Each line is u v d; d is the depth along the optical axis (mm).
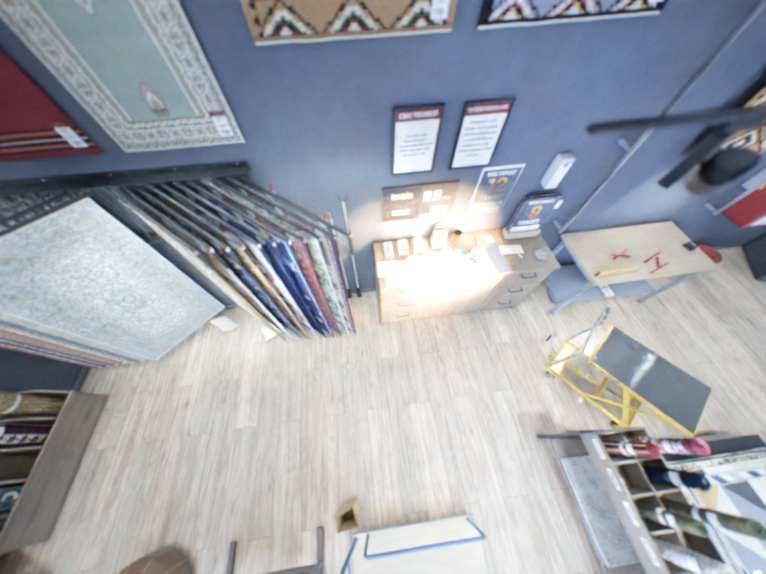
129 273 1922
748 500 1703
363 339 2813
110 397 2555
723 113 734
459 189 1958
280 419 2418
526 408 2426
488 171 1841
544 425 2350
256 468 2224
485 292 2482
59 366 2459
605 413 2290
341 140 1524
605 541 1790
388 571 1767
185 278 2285
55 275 1615
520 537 1967
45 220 1452
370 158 1646
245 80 1225
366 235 2270
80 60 1085
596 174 2009
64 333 1870
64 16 980
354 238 2284
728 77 1512
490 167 1821
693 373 2564
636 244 2493
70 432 2225
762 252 3132
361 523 2024
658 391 1901
